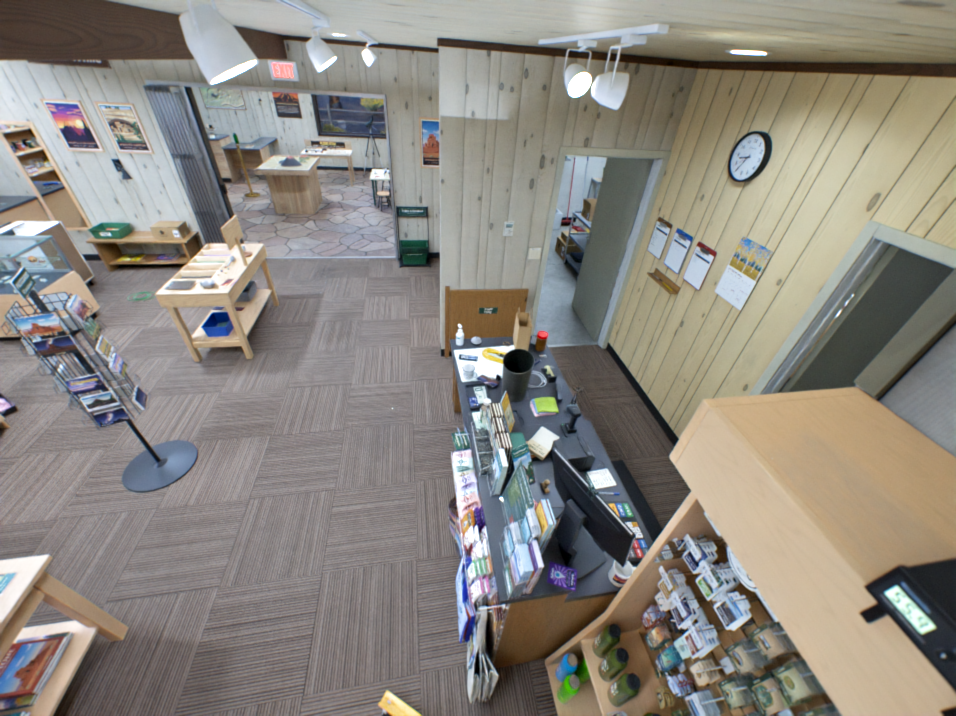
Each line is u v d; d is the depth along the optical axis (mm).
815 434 759
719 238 2801
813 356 2297
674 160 3225
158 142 4784
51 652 1784
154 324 4370
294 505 2743
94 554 2400
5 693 1665
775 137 2332
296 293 5130
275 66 4487
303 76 4620
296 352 4130
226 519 2630
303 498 2790
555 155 3135
